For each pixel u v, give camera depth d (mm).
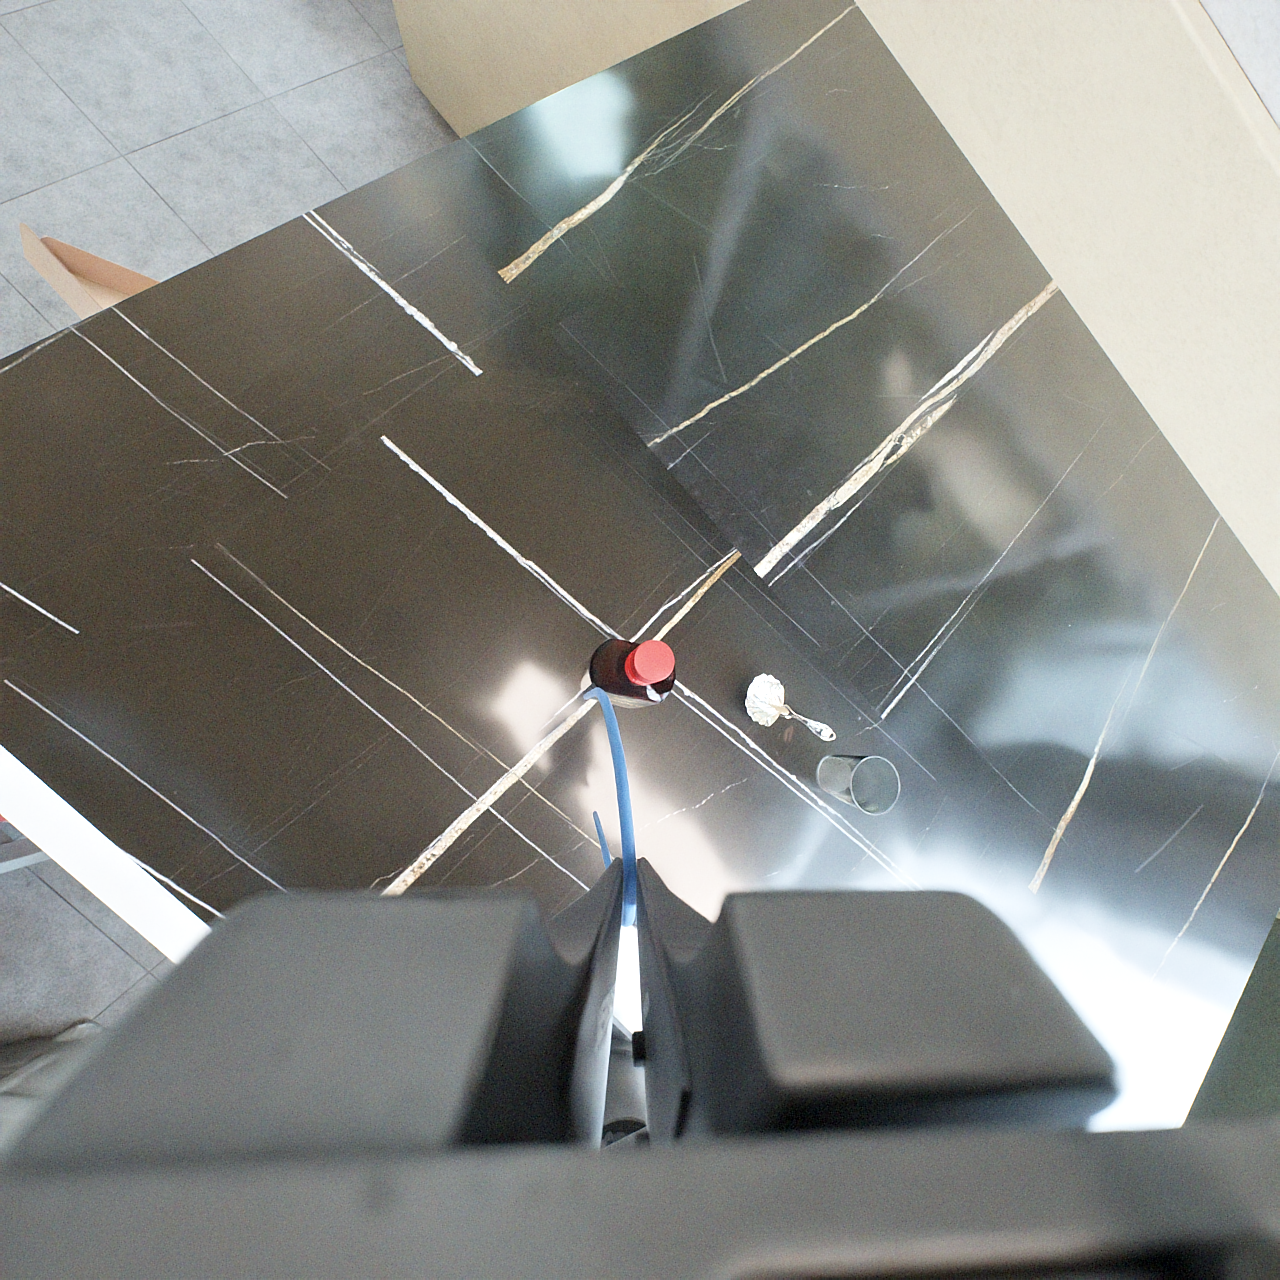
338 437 328
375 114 1157
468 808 326
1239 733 541
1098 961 455
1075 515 507
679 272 410
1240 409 538
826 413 436
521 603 348
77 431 290
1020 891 440
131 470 295
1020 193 548
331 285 336
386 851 311
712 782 373
